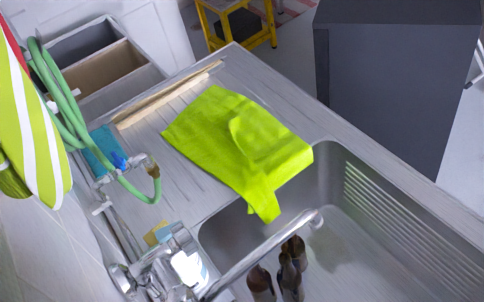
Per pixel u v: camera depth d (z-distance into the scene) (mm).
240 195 950
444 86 1440
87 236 580
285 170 995
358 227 1137
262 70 1236
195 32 3108
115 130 1186
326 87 1606
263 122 1093
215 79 1257
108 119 1216
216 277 829
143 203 987
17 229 321
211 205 947
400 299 994
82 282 405
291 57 2699
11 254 280
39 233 370
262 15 3081
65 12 1882
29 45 675
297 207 1127
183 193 987
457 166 1933
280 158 999
